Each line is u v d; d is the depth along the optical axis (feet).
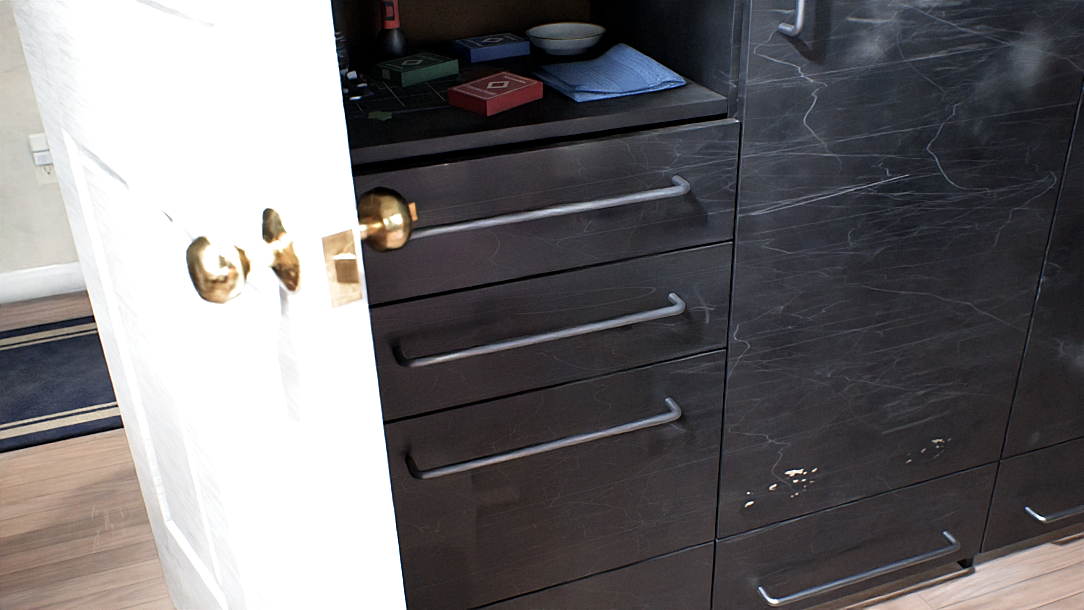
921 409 4.872
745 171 3.918
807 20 3.726
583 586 4.583
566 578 4.524
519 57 4.527
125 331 4.325
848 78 3.900
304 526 3.079
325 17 2.049
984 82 4.144
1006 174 4.406
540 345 3.932
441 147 3.501
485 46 4.469
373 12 4.611
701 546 4.744
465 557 4.263
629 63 4.112
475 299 3.741
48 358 8.125
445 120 3.664
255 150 2.333
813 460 4.759
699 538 4.715
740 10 3.678
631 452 4.336
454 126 3.593
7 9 8.194
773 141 3.904
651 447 4.365
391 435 3.869
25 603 5.636
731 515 4.724
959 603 5.425
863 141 4.056
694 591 4.862
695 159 3.815
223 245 2.246
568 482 4.284
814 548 5.038
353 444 2.484
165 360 3.871
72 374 7.881
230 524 3.800
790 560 5.013
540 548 4.391
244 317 2.855
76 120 3.769
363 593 2.709
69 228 9.097
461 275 3.677
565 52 4.516
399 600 2.779
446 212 3.549
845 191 4.134
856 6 3.774
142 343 4.114
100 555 5.982
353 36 4.626
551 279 3.820
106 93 3.284
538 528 4.337
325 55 2.078
